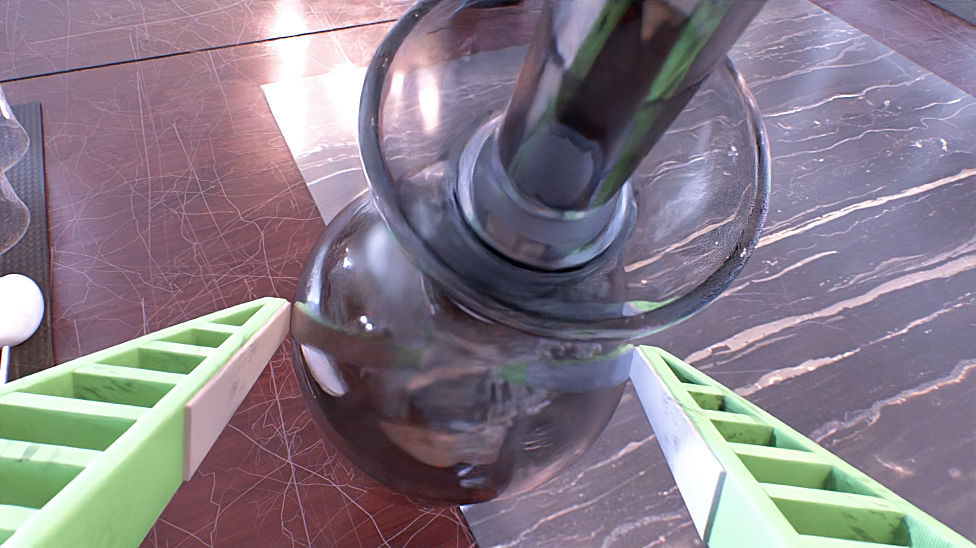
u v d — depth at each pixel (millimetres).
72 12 525
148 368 119
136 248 355
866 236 392
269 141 426
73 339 313
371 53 508
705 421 119
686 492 115
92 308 326
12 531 69
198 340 131
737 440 122
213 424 111
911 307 355
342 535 258
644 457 285
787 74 518
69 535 72
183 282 341
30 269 338
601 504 270
